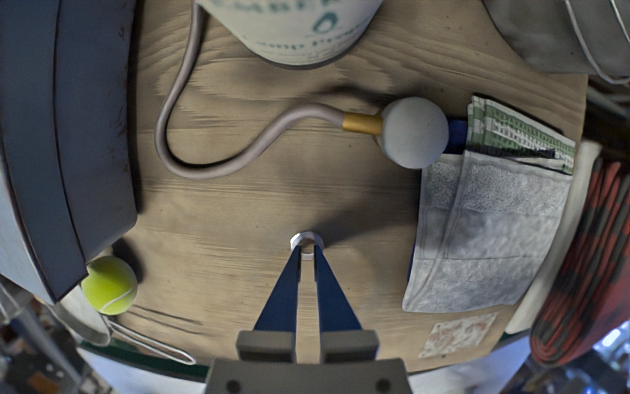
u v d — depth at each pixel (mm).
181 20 143
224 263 212
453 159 153
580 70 103
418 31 151
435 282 174
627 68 64
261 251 208
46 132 77
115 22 109
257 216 197
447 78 162
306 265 213
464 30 148
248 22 70
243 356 90
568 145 155
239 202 193
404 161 133
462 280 172
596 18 57
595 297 177
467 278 171
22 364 431
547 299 271
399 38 153
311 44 99
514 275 175
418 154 128
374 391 71
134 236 203
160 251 209
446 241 161
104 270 169
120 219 155
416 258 176
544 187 147
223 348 258
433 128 123
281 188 189
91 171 120
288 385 74
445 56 156
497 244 162
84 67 96
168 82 159
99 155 127
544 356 243
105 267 172
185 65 147
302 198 192
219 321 240
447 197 160
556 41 96
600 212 187
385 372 79
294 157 182
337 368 82
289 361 92
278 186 189
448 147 168
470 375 379
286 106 169
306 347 254
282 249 207
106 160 135
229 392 67
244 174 185
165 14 140
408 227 203
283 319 112
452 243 161
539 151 154
